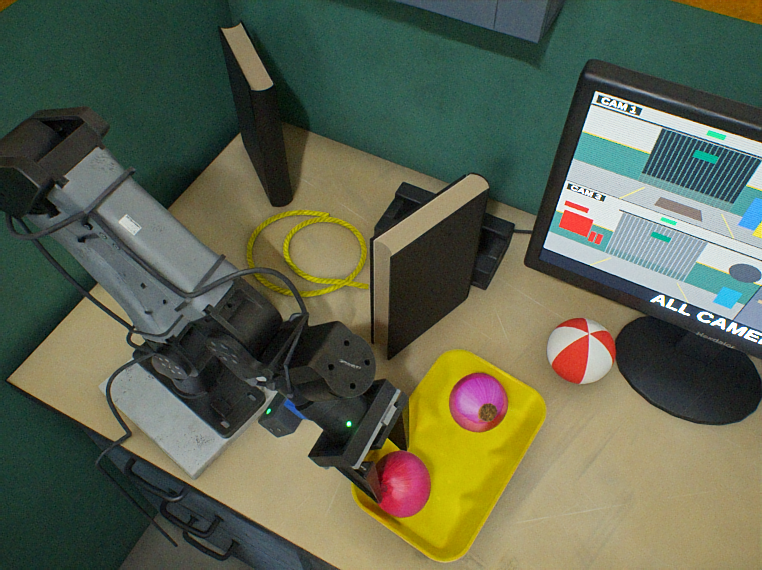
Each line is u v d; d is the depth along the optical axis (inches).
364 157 45.15
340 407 26.71
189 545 58.49
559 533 30.84
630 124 25.41
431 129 40.95
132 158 38.64
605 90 24.89
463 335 37.02
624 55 31.47
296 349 25.17
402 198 40.36
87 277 39.09
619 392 35.06
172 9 36.88
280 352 24.53
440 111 39.51
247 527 40.90
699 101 23.86
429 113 40.05
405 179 43.98
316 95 43.56
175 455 32.15
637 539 30.71
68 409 34.24
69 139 22.15
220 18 40.98
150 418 33.25
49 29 30.21
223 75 43.53
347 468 28.49
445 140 41.08
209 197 42.90
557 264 33.31
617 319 37.72
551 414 34.30
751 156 24.03
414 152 43.18
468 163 41.62
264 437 33.44
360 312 37.85
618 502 31.69
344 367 23.94
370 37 37.86
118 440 32.18
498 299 38.45
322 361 23.46
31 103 30.87
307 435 33.52
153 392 34.08
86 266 26.72
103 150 22.75
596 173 27.92
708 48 29.38
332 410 26.62
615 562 30.12
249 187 43.44
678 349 35.68
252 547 46.59
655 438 33.59
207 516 45.68
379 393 27.74
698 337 34.25
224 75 43.63
